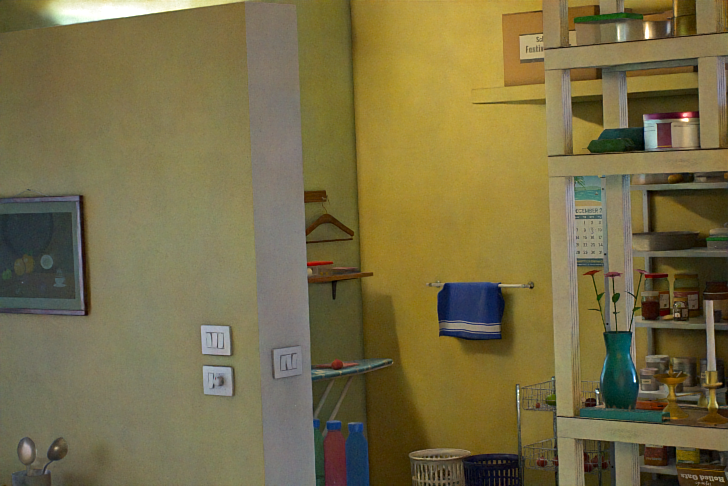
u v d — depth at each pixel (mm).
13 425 5771
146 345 5329
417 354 9223
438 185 9069
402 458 9331
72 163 5504
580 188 8493
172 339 5253
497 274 8856
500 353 8872
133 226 5337
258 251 5019
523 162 8714
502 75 8766
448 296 8964
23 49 5628
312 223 9100
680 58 4036
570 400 4287
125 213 5357
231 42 5023
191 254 5179
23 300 5689
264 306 5037
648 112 8234
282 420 5093
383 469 9421
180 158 5186
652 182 7891
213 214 5110
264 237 5038
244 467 5086
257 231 5016
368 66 9330
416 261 9192
